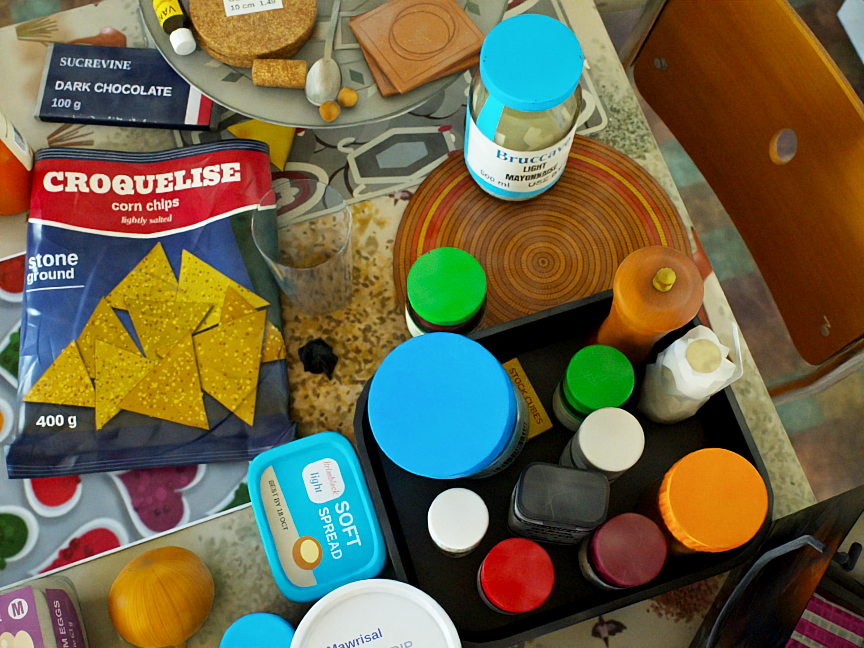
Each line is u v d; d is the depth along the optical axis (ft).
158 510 2.542
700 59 3.264
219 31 2.670
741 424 2.407
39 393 2.567
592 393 2.287
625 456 2.189
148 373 2.578
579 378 2.298
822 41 5.961
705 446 2.577
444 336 2.149
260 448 2.558
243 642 2.173
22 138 2.666
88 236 2.649
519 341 2.588
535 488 2.164
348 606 2.194
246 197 2.684
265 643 2.170
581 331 2.661
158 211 2.710
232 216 2.667
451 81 2.696
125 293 2.631
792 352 5.356
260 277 2.648
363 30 2.719
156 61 2.917
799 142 3.021
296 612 2.469
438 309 2.397
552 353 2.649
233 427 2.574
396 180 2.835
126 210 2.697
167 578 2.281
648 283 2.133
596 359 2.311
